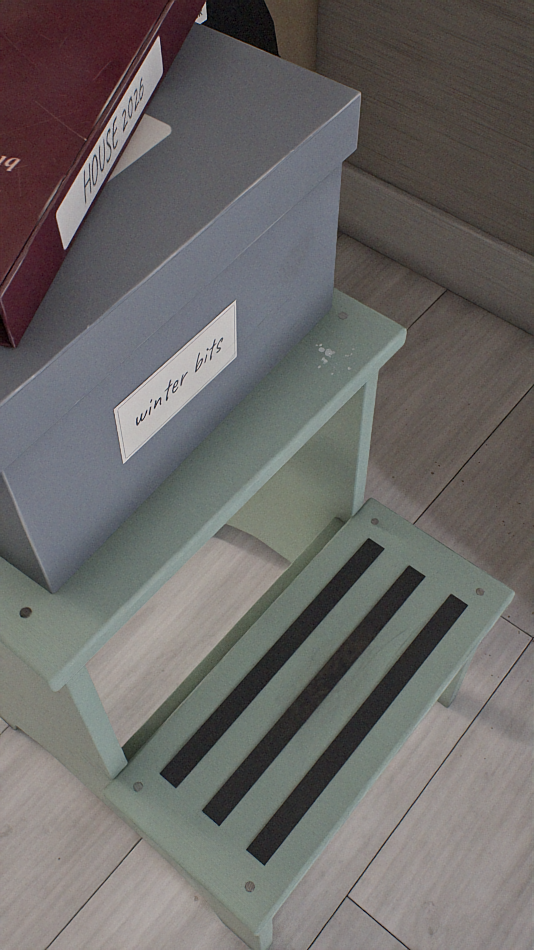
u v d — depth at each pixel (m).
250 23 0.896
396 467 1.212
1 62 0.521
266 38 0.931
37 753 1.004
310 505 0.925
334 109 0.552
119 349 0.487
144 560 0.588
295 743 0.762
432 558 0.858
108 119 0.498
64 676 0.552
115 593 0.575
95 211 0.502
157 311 0.498
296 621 0.822
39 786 0.985
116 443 0.545
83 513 0.554
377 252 1.438
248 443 0.639
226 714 0.775
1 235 0.442
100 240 0.489
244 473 0.625
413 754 1.002
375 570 0.851
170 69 0.575
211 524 0.605
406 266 1.415
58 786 0.985
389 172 1.334
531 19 1.045
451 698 1.007
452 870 0.937
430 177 1.290
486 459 1.219
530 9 1.038
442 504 1.180
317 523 0.941
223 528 1.161
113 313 0.466
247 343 0.621
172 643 1.075
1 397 0.431
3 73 0.515
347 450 0.811
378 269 1.417
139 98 0.536
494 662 1.061
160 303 0.497
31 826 0.962
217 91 0.563
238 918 0.691
